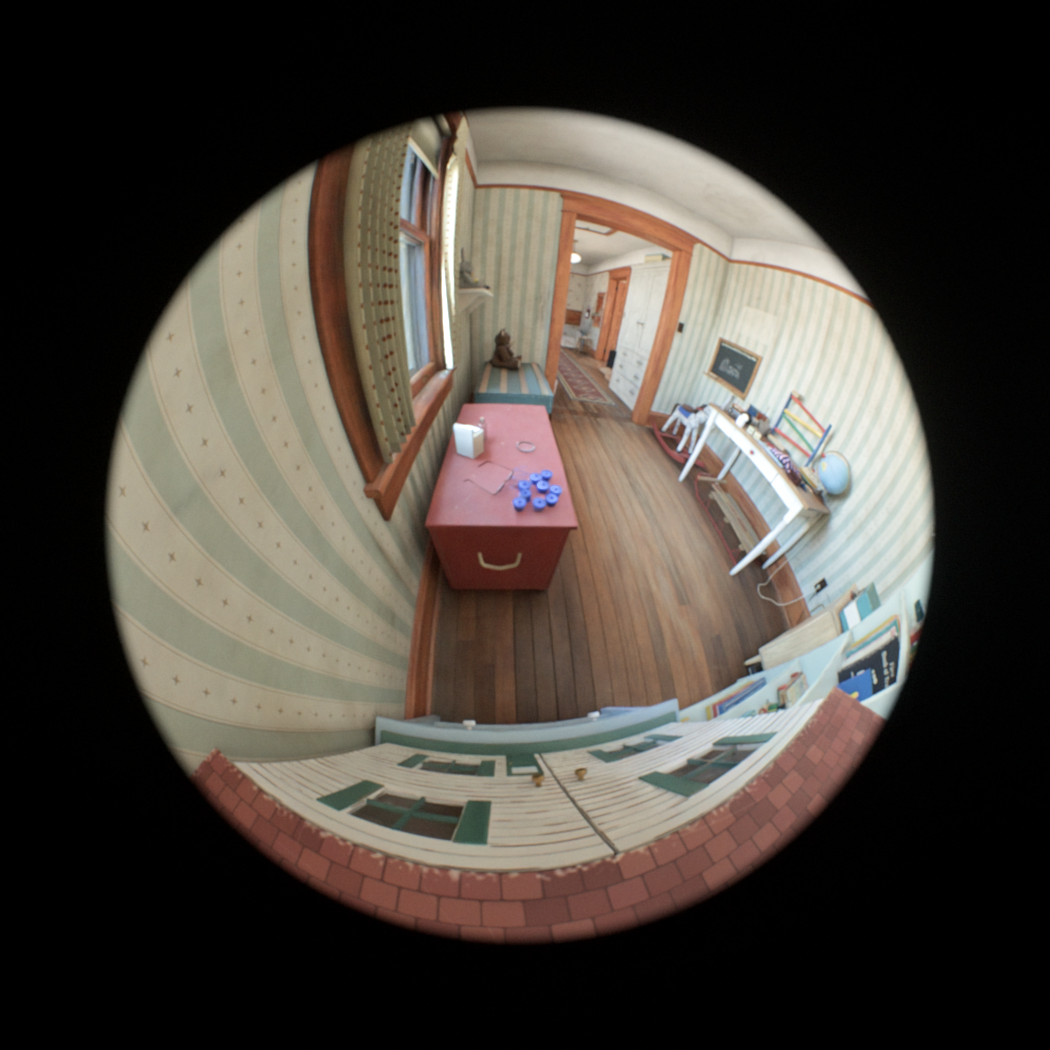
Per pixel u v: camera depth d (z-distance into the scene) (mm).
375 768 191
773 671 564
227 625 119
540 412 1193
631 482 1706
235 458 142
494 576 959
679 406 1899
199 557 93
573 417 2329
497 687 837
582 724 422
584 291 4521
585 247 2489
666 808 84
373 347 323
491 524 696
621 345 2650
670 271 1115
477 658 909
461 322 1301
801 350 571
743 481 1527
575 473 1713
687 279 1062
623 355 2658
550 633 998
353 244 136
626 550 1305
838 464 486
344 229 106
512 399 1332
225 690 81
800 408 787
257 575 185
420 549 917
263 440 186
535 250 1092
